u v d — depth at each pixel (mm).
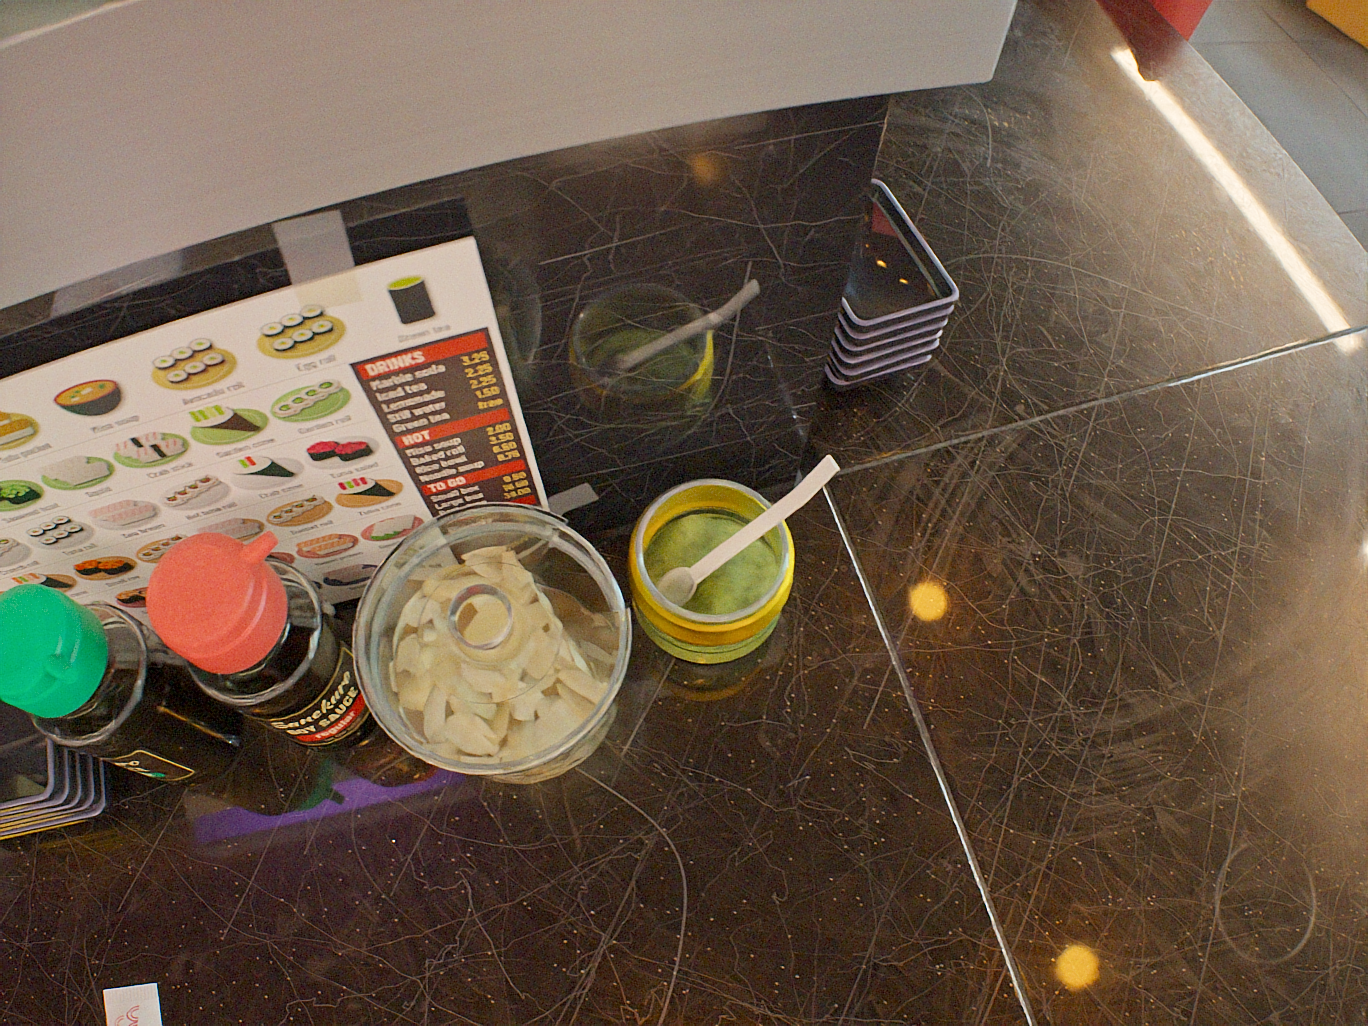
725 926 367
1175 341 524
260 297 238
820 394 495
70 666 263
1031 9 694
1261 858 378
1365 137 1787
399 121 194
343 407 295
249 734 397
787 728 409
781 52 210
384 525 374
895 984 356
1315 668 425
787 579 378
